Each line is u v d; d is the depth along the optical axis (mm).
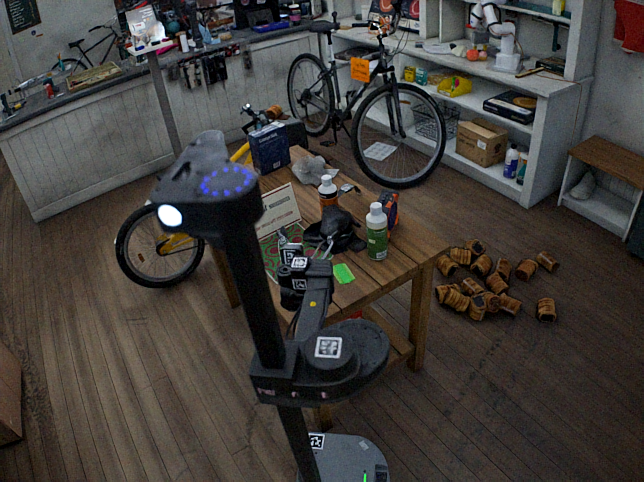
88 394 1888
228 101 3671
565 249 2375
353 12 4124
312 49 3853
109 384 1932
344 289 1310
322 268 938
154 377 1955
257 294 593
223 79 3484
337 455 1445
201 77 3391
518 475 1436
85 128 3079
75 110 2965
